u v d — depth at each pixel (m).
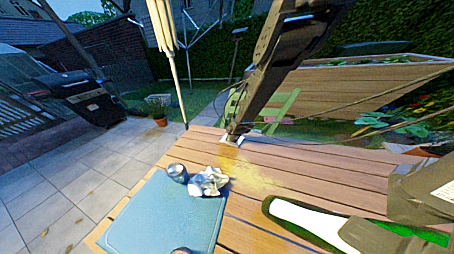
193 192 0.310
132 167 1.281
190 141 0.526
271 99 0.710
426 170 0.062
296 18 0.140
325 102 1.441
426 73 0.974
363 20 1.988
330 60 1.501
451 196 0.053
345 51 1.869
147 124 2.037
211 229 0.264
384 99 1.211
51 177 1.296
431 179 0.059
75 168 1.367
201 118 1.994
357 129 1.365
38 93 1.235
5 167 1.526
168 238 0.260
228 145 0.478
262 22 2.429
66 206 1.008
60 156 1.585
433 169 0.059
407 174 0.093
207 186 0.327
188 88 3.567
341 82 1.226
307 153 0.403
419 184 0.063
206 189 0.322
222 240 0.248
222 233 0.258
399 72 1.024
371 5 1.853
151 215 0.301
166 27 0.579
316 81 1.299
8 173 1.427
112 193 1.058
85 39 4.437
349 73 1.147
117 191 1.069
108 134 1.909
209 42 3.071
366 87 1.186
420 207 0.065
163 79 4.791
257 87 0.221
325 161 0.371
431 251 0.053
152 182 0.378
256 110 0.283
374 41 1.931
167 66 4.170
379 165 0.341
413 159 0.344
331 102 1.416
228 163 0.406
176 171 0.282
